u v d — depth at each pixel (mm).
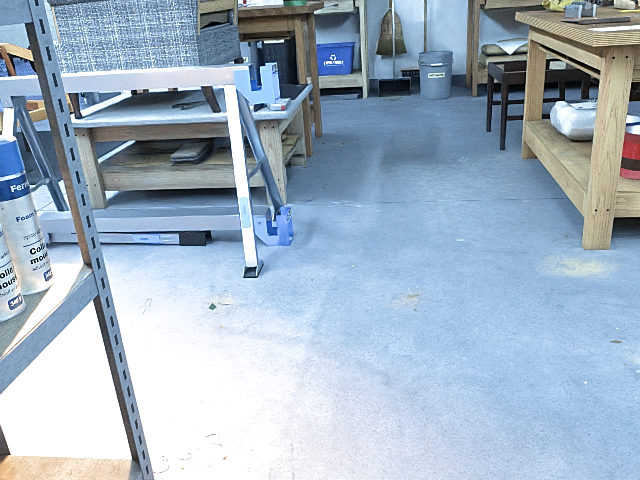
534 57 3083
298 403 1487
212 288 2100
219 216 2392
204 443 1377
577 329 1708
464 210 2635
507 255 2186
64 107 919
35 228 922
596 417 1369
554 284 1961
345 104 5155
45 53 872
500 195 2782
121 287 2155
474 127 4059
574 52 2264
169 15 2560
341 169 3347
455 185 2958
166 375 1635
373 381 1549
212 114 2706
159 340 1804
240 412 1470
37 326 847
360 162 3453
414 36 5546
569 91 5019
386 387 1522
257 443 1365
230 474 1283
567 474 1221
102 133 2869
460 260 2174
